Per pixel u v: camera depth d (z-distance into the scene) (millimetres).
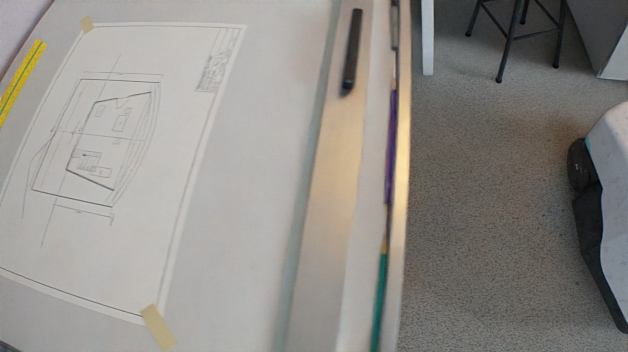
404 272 1088
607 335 837
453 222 1118
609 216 786
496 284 1003
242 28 487
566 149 1119
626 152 706
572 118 1160
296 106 435
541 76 1264
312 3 513
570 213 1028
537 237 1028
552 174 1097
